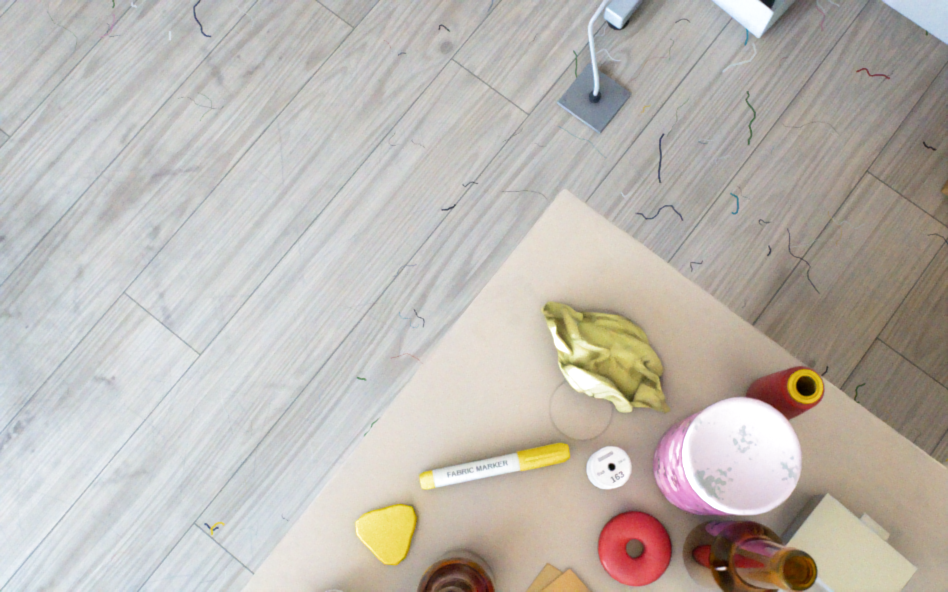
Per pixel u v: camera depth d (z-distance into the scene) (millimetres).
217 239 1817
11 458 1738
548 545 889
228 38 1901
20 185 1844
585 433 909
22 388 1764
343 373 1761
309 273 1801
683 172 1831
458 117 1860
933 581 877
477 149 1846
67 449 1740
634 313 932
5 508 1720
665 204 1819
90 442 1742
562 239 948
